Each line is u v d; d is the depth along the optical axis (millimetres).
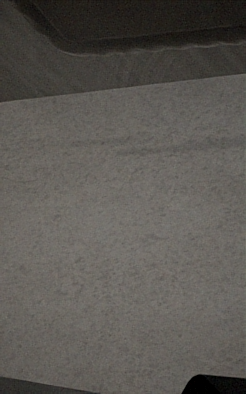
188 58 858
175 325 890
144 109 1047
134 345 903
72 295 973
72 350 939
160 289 919
